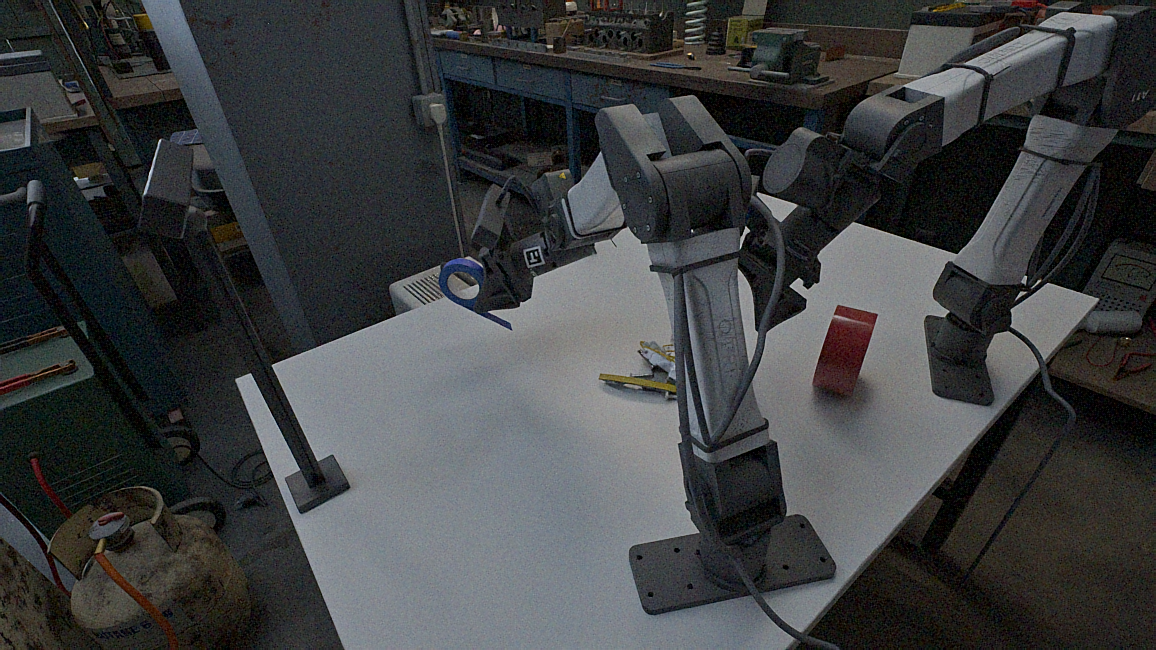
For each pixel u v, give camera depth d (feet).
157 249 6.862
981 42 1.864
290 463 2.285
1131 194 5.489
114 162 6.244
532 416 2.450
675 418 2.398
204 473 5.434
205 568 3.639
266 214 4.061
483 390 2.612
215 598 3.727
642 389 2.565
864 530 1.905
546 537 1.940
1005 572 4.224
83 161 6.168
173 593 3.455
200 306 8.146
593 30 7.782
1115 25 1.704
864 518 1.944
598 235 2.211
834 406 2.414
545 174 2.384
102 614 3.312
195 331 7.586
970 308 2.318
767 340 2.834
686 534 1.924
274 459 2.308
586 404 2.498
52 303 3.553
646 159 1.385
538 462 2.227
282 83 3.777
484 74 9.610
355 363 2.834
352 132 4.210
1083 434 5.325
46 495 3.937
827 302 3.102
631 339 2.896
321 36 3.809
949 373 2.507
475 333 3.009
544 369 2.722
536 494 2.096
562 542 1.921
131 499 3.647
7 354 4.070
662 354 2.592
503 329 3.029
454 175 4.939
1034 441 5.281
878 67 6.119
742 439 1.530
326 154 4.155
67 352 4.057
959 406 2.378
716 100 7.209
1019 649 3.770
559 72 8.081
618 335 2.931
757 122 8.329
